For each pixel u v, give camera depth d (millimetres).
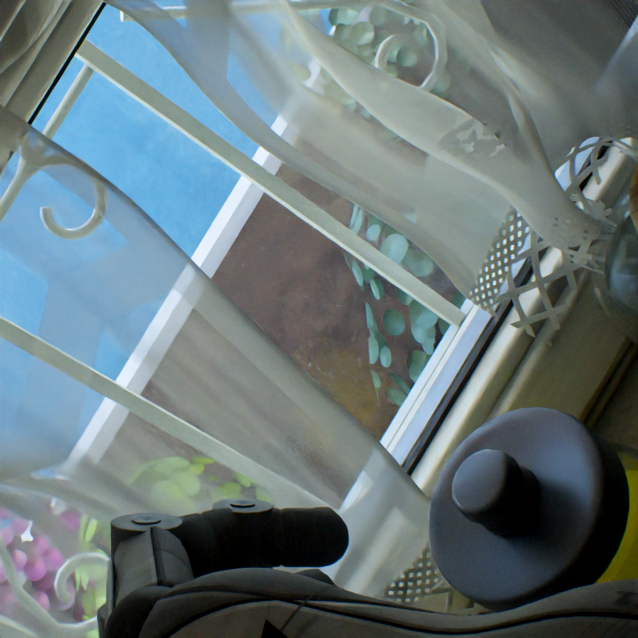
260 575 135
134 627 142
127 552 183
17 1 302
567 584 285
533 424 325
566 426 311
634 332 461
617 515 286
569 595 107
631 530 335
